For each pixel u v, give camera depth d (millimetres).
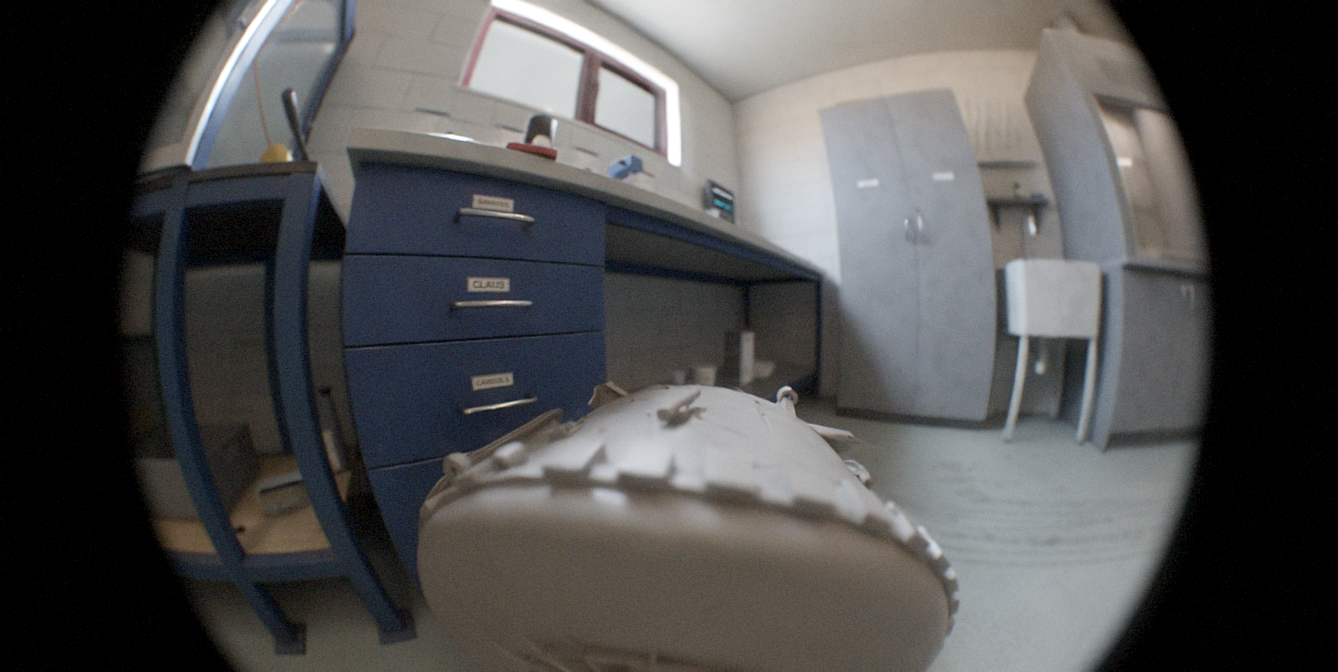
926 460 905
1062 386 764
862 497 128
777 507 122
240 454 194
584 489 137
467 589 144
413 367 365
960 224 1021
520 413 501
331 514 230
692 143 1948
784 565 103
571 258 574
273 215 245
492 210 450
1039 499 384
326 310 593
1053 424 716
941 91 912
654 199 686
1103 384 375
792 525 115
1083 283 468
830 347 1998
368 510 576
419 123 750
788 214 2153
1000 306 1018
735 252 1059
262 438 359
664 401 310
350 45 409
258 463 262
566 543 120
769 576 103
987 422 1050
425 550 152
